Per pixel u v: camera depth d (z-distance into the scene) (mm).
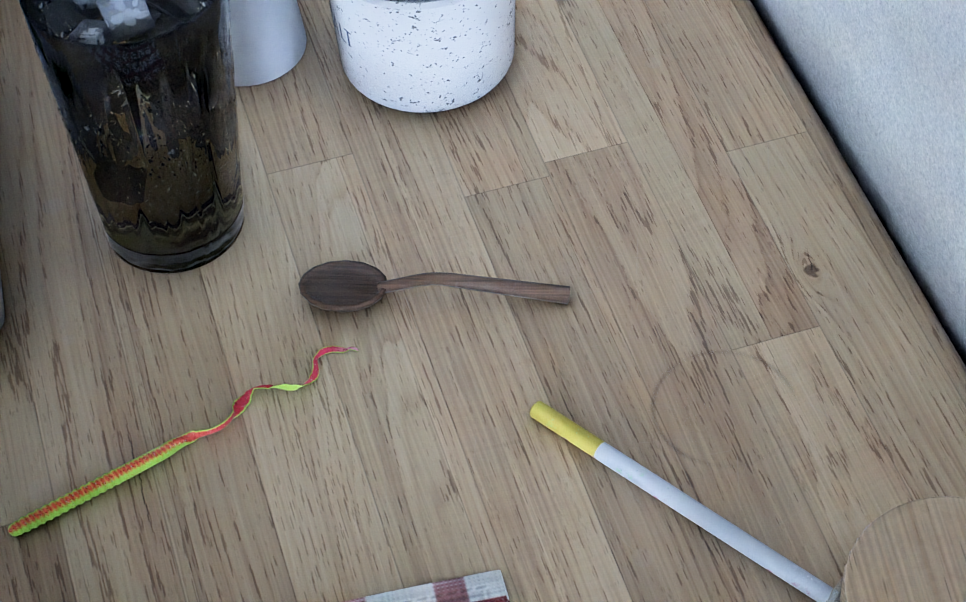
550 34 1104
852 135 1045
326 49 1095
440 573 879
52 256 996
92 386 944
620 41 1100
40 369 950
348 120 1059
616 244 1004
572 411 937
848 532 894
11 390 942
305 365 953
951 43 899
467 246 1003
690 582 877
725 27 1108
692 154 1045
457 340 964
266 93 1072
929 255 985
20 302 977
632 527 895
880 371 953
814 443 926
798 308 978
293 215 1015
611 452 912
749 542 881
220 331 966
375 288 978
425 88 1041
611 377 950
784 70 1087
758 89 1077
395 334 966
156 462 911
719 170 1038
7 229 1008
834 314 976
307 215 1016
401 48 1020
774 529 895
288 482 910
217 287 984
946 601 702
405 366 953
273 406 937
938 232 967
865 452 923
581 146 1048
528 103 1069
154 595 870
